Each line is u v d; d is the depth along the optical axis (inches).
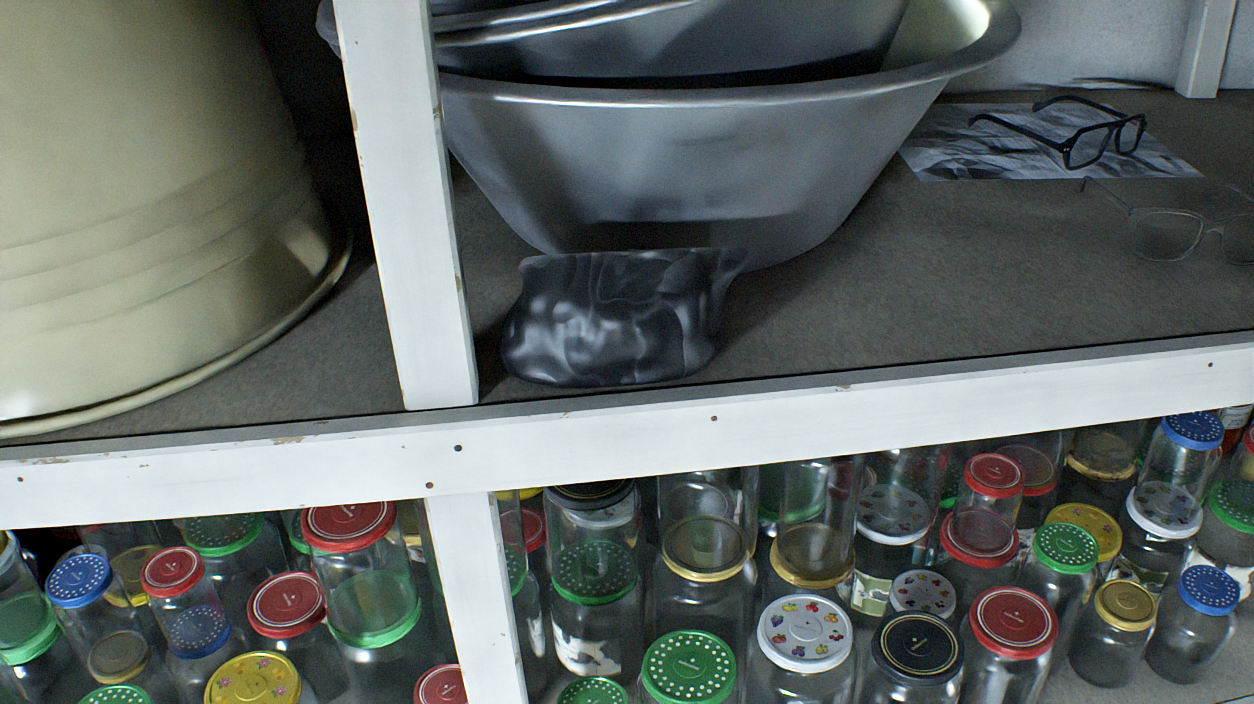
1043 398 24.30
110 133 21.58
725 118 21.55
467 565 25.99
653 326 22.67
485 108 22.82
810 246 28.31
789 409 23.40
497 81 21.43
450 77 21.82
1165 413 25.23
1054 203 32.03
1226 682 36.80
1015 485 36.06
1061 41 41.58
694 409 23.04
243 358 25.01
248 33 25.53
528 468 23.39
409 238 20.58
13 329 21.82
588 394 23.42
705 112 21.33
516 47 21.11
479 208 32.59
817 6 21.11
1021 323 25.58
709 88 20.59
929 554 42.05
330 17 24.34
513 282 28.17
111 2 20.83
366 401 23.38
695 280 22.83
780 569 36.63
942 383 23.58
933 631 33.64
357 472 22.84
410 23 18.11
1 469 21.52
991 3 27.33
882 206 31.95
